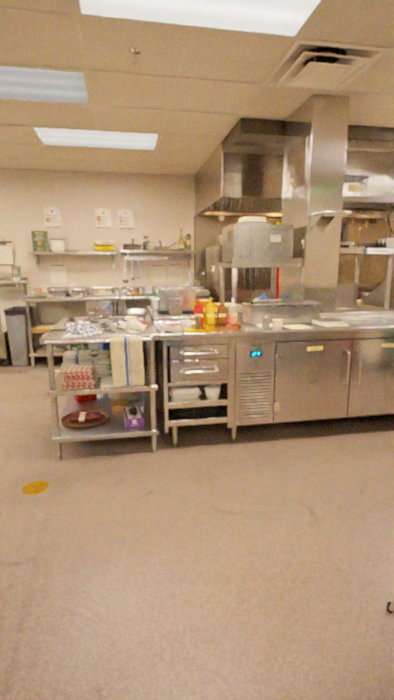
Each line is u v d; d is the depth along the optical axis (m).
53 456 2.849
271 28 2.219
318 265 3.349
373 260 6.636
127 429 2.885
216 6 2.029
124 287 5.942
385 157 4.434
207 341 2.799
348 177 3.586
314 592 1.657
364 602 1.607
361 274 6.648
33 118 3.563
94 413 3.115
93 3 2.003
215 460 2.783
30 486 2.458
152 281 6.049
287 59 2.556
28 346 5.447
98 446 3.005
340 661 1.368
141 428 2.902
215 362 2.840
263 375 2.921
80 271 5.834
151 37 2.306
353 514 2.175
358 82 2.884
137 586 1.691
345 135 3.170
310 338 2.938
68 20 2.143
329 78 2.748
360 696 1.257
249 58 2.543
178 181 5.828
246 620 1.527
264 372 2.921
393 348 3.075
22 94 3.061
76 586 1.692
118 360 2.593
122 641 1.444
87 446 3.005
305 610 1.571
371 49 2.427
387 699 1.248
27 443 3.060
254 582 1.710
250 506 2.250
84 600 1.621
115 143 4.293
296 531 2.037
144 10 2.059
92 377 2.807
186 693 1.268
